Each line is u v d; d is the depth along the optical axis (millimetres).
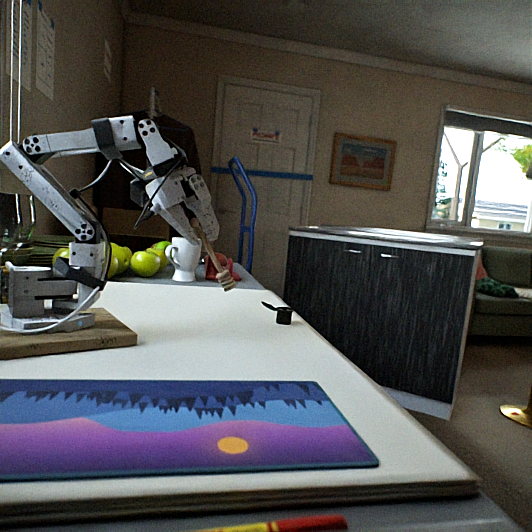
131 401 394
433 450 363
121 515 271
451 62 3835
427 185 4187
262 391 443
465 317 2087
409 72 3975
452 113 4071
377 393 474
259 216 3892
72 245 535
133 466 297
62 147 518
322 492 300
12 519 256
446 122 4071
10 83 1295
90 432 336
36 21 1481
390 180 4070
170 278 1192
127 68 3490
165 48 3527
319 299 2420
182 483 289
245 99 3718
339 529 268
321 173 3951
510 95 4230
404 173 4120
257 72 3704
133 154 2668
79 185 2273
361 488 308
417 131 4085
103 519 271
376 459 335
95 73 2493
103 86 2761
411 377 2209
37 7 1478
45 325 520
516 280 4229
